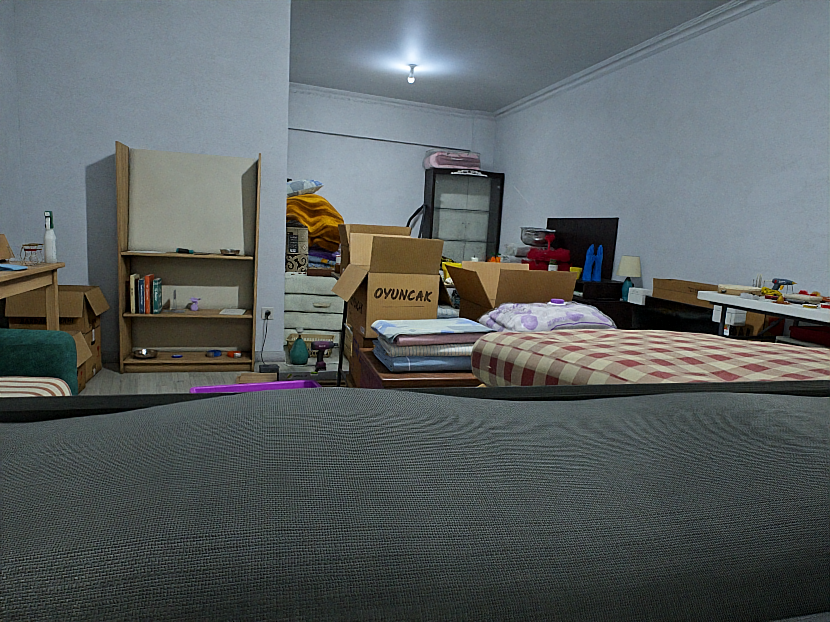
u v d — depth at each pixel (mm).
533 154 6681
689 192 4223
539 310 2069
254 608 107
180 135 3688
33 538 113
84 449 142
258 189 3581
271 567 113
